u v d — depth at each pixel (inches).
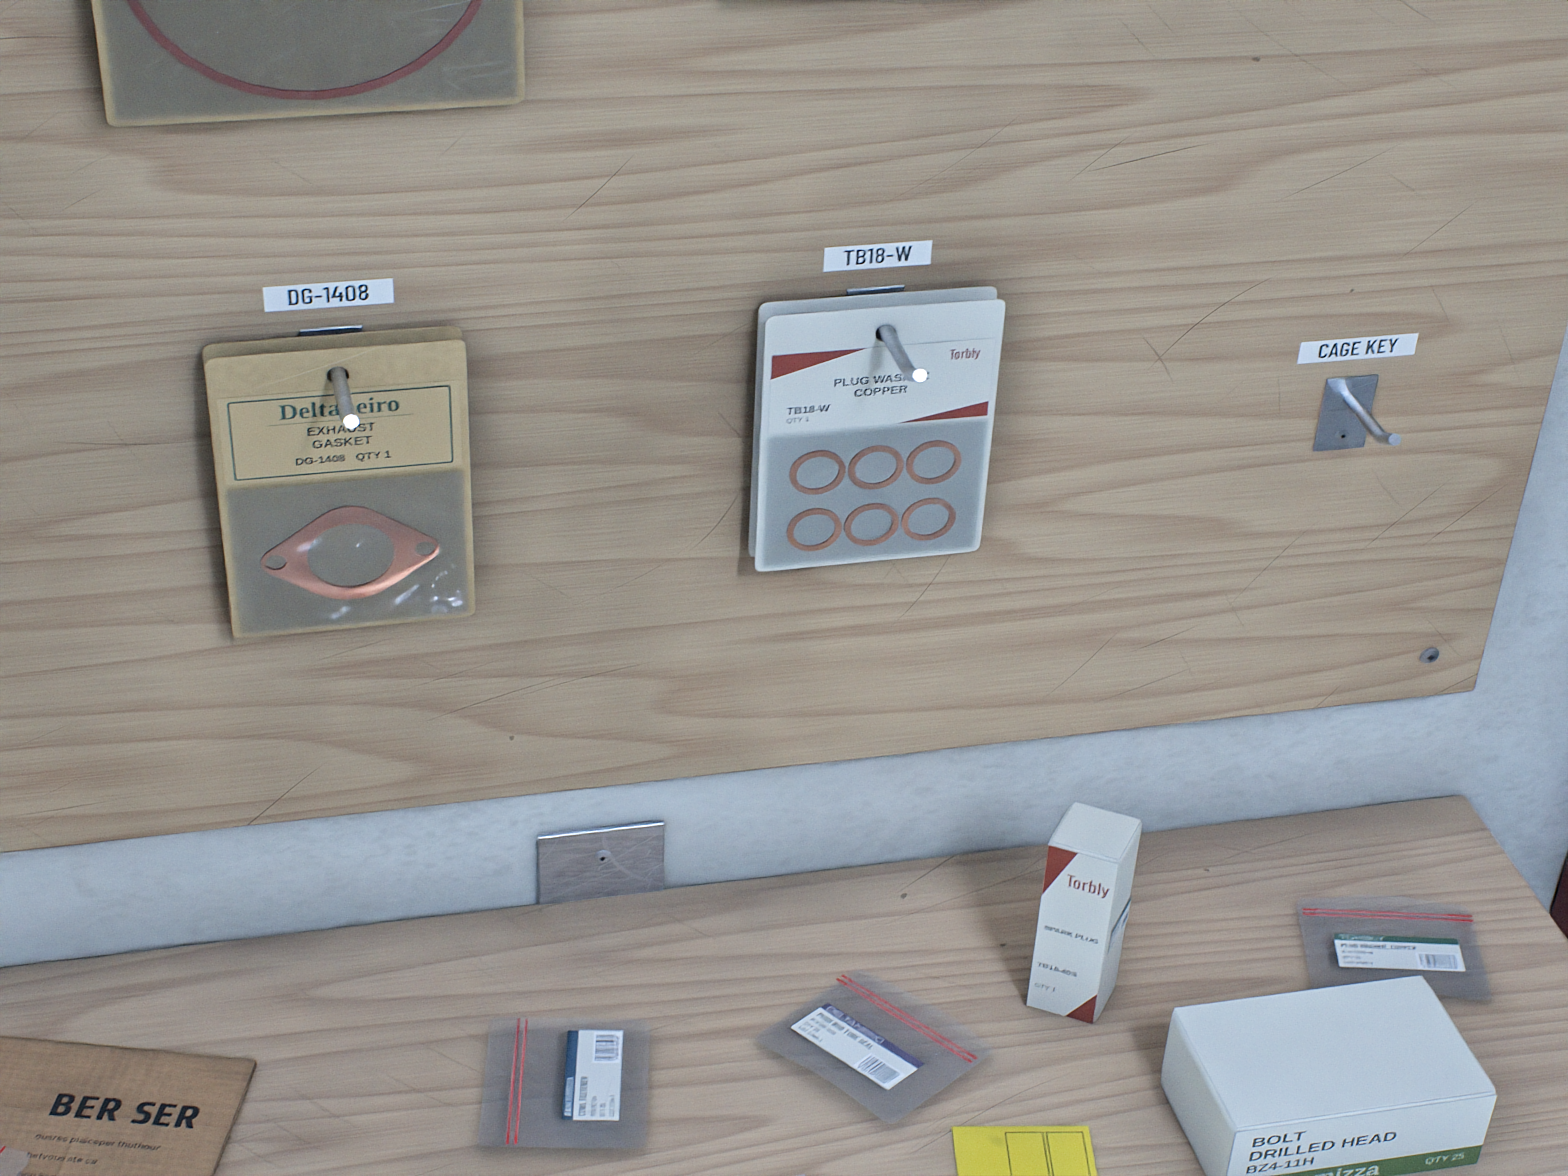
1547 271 48.97
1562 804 59.09
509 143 42.80
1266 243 47.22
